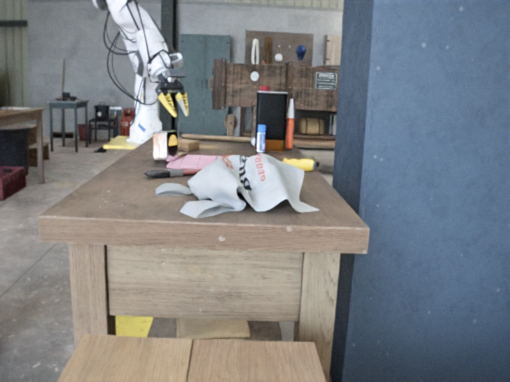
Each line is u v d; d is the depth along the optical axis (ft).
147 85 6.831
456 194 5.070
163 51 5.586
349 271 5.378
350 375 5.480
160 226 2.656
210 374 2.244
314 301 2.915
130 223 2.648
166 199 3.122
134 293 2.914
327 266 2.871
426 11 4.672
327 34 27.449
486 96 4.862
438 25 4.702
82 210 2.777
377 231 5.128
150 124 6.998
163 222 2.653
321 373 2.287
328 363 3.007
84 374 2.173
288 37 28.282
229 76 19.685
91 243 2.666
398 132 4.916
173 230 2.663
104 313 2.894
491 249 5.215
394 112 4.873
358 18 5.243
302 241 2.697
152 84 6.857
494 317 5.393
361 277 5.231
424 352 5.452
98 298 2.873
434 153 4.972
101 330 2.917
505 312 5.385
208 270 2.897
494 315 5.387
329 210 3.034
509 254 5.235
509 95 4.865
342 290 5.678
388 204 5.070
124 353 2.374
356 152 5.238
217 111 27.679
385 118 4.883
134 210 2.832
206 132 27.906
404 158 4.974
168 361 2.331
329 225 2.712
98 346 2.419
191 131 27.869
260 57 28.478
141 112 6.945
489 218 5.138
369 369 5.472
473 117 4.904
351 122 5.496
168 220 2.668
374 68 4.777
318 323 2.947
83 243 2.665
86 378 2.144
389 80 4.805
